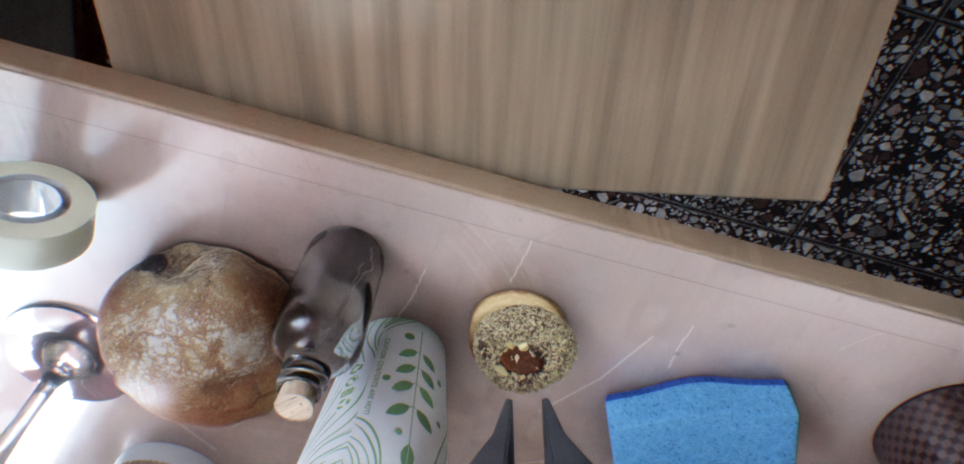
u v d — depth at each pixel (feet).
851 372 1.270
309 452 1.011
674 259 1.146
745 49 1.076
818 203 3.921
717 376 1.292
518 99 1.139
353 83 1.137
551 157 1.198
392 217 1.123
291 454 1.478
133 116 1.042
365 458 0.959
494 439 0.862
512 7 1.055
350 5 1.065
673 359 1.273
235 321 1.070
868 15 1.038
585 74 1.110
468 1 1.053
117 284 1.127
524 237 1.135
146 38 1.111
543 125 1.164
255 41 1.105
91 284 1.233
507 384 1.186
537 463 1.460
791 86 1.107
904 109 3.580
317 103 1.161
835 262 4.147
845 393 1.301
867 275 1.233
